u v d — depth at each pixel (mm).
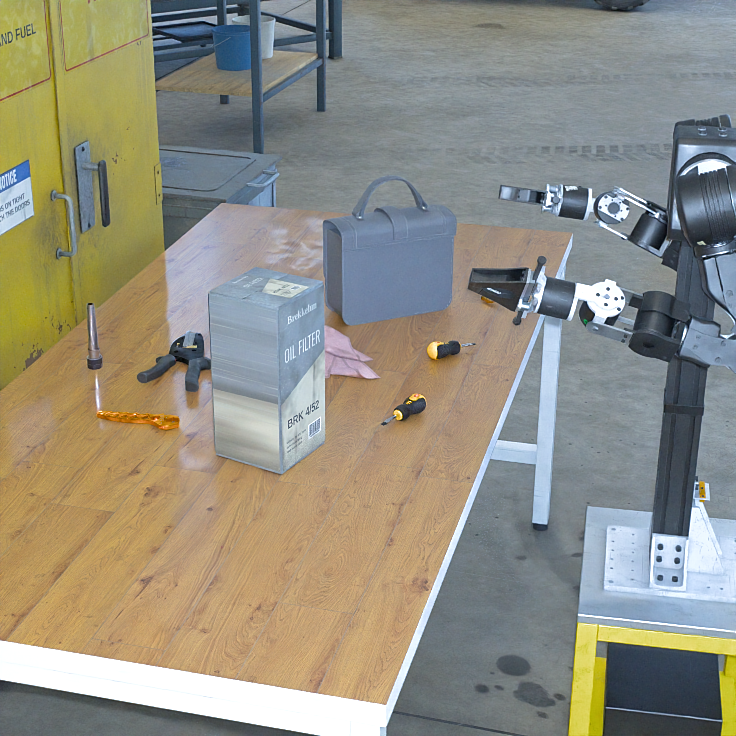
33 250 2717
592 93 7729
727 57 8609
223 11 7273
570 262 5244
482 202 5915
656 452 3853
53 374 2478
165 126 7048
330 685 1669
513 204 5891
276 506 2056
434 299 2742
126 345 2597
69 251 2860
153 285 2880
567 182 6185
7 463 2175
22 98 2609
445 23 9599
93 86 2875
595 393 4198
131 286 2875
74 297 2896
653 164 6449
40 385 2436
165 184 3554
